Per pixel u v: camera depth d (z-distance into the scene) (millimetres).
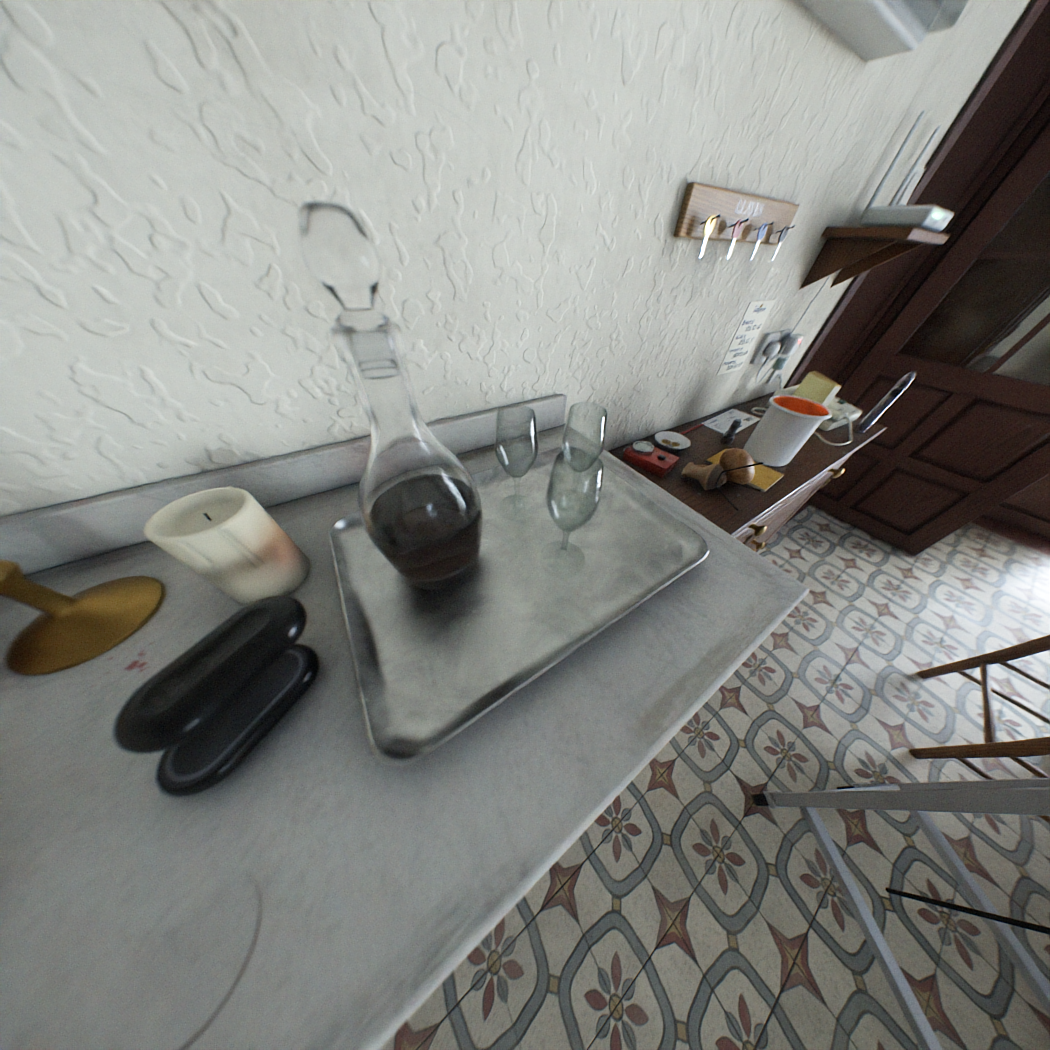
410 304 344
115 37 181
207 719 165
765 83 410
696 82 364
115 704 220
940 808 486
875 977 664
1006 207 1060
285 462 356
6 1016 134
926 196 1205
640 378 651
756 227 547
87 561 309
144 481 312
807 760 943
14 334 222
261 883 164
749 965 668
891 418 1476
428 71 251
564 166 343
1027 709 976
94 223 213
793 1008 633
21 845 170
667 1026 612
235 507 251
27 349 229
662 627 284
